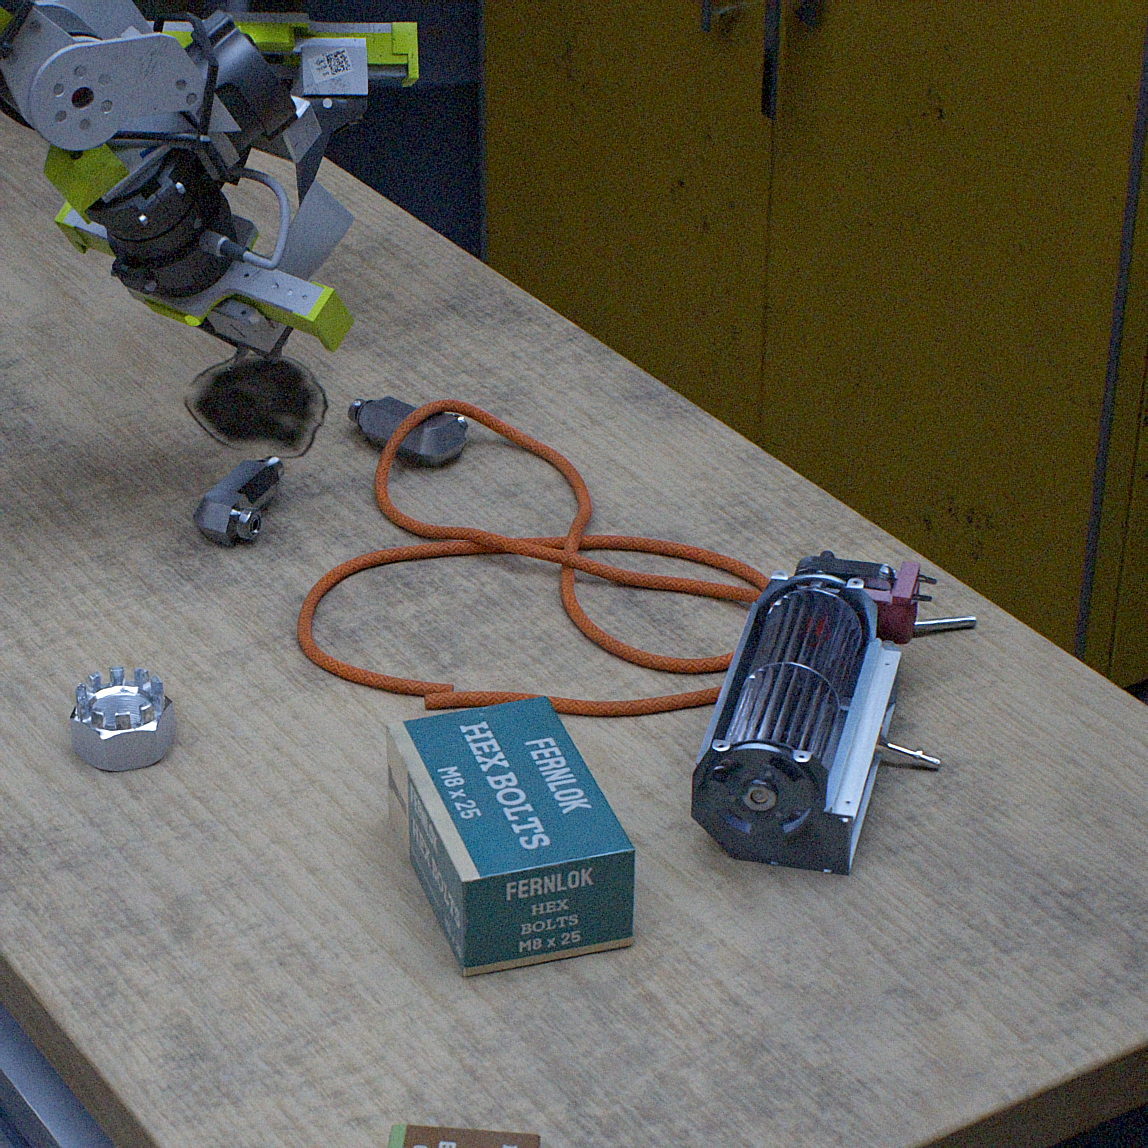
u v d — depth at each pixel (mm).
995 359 3043
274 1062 1369
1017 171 2926
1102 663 3090
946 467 3169
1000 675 1577
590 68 3524
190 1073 1367
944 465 3171
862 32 3066
